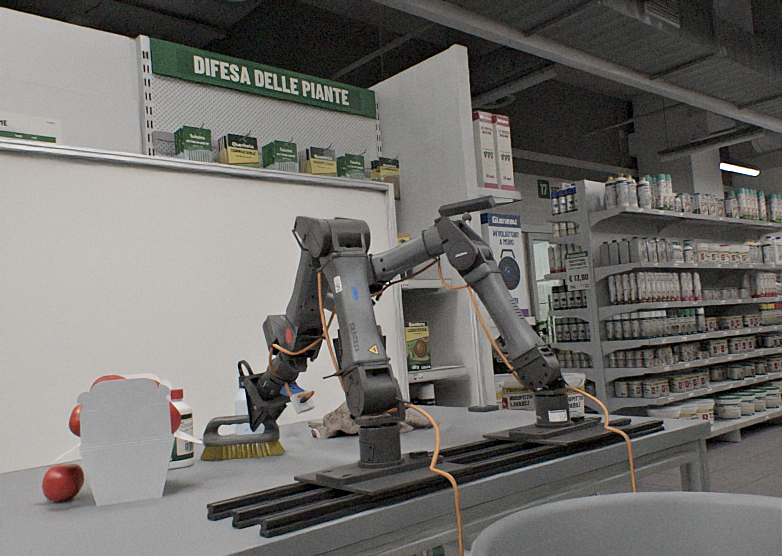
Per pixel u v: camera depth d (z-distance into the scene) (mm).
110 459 1096
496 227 3021
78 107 2375
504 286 1382
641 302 5090
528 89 9430
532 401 4177
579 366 5505
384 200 2266
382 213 2255
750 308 7057
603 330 5341
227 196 1908
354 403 1060
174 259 1794
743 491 4070
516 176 9071
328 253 1128
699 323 5631
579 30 5208
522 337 1323
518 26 5049
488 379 2828
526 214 9126
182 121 2631
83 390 1625
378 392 1045
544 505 255
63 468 1149
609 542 258
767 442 5496
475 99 7141
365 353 1063
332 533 877
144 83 2514
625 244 5174
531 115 9416
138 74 2539
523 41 5173
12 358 1541
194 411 1785
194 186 1850
